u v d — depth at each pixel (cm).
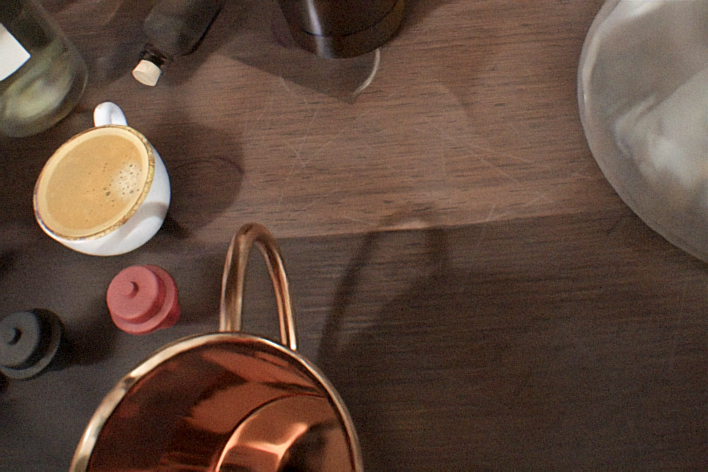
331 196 31.8
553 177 31.1
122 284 26.1
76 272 30.6
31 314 25.6
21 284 30.5
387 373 26.3
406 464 24.0
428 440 24.4
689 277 27.2
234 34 39.5
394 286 28.6
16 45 31.8
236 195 32.4
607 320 26.5
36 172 34.7
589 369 25.4
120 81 38.2
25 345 24.8
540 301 27.4
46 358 25.3
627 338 25.9
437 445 24.3
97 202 27.9
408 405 25.4
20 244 31.9
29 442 25.7
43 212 27.8
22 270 31.0
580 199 30.2
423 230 30.2
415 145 33.1
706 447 22.9
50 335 25.8
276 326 28.0
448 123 33.7
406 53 36.9
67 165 29.4
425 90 35.2
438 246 29.6
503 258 28.9
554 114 33.3
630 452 23.2
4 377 27.6
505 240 29.4
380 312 28.0
